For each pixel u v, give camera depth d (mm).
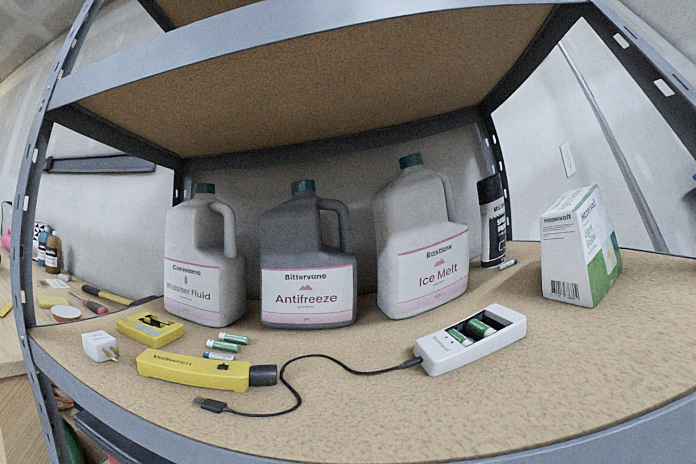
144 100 346
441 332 83
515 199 231
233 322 306
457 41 200
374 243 408
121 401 72
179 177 651
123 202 732
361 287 369
